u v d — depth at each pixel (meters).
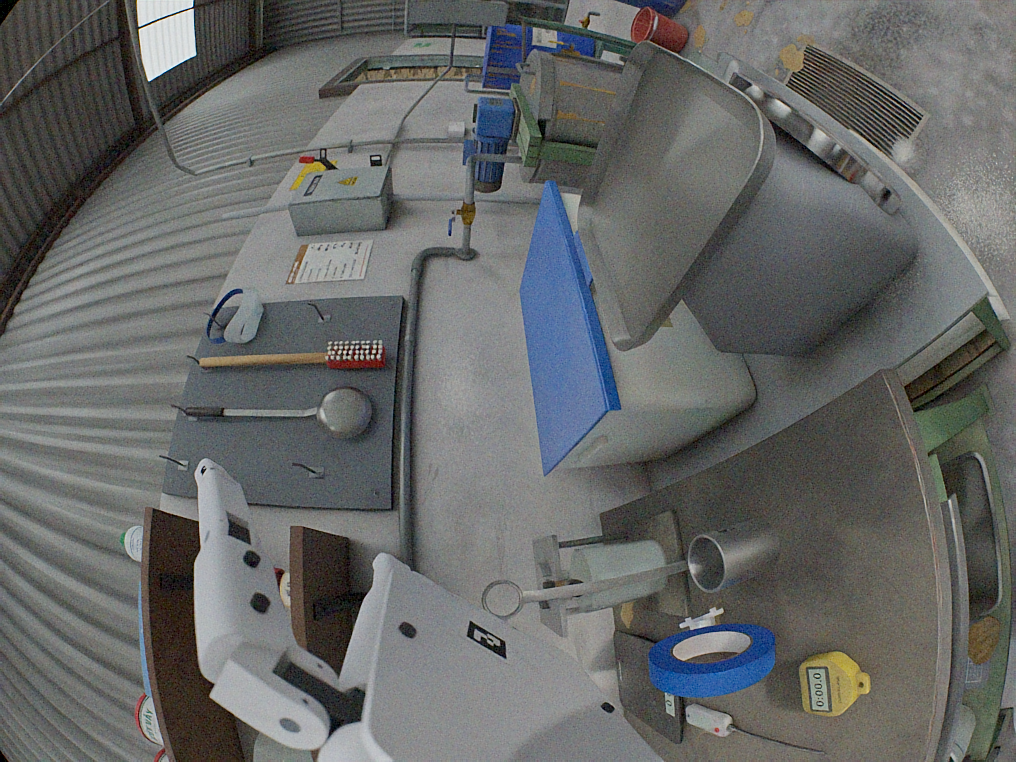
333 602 0.442
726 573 0.238
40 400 0.525
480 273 0.946
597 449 0.481
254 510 0.571
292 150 1.110
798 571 0.225
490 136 0.835
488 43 1.216
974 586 0.215
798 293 0.232
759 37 0.742
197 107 1.765
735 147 0.161
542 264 0.608
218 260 0.930
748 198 0.156
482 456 0.713
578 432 0.450
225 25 1.802
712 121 0.173
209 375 0.657
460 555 0.615
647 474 0.750
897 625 0.114
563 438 0.513
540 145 0.703
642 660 0.436
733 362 0.448
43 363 0.565
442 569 0.597
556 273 0.528
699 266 0.206
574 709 0.068
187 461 0.556
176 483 0.529
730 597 0.306
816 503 0.220
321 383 0.704
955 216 0.341
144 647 0.232
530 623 0.573
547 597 0.267
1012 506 0.211
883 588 0.138
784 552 0.246
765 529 0.263
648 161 0.261
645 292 0.293
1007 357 0.259
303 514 0.592
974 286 0.122
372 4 2.840
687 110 0.195
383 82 1.727
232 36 2.060
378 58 2.146
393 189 1.089
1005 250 0.217
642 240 0.289
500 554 0.628
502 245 1.014
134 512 0.545
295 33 2.869
